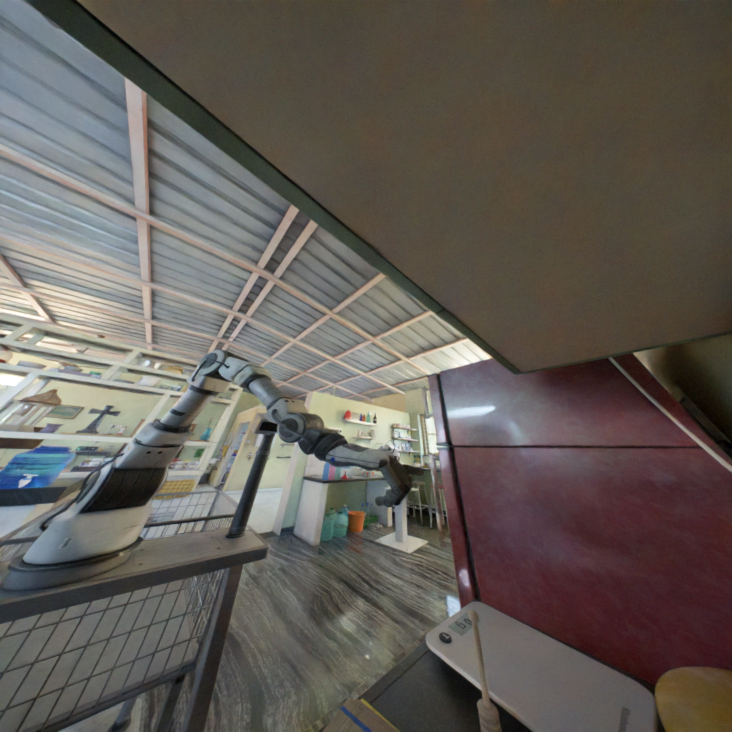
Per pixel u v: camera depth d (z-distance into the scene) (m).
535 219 0.197
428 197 0.184
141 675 0.492
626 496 0.437
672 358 0.595
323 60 0.122
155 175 1.688
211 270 2.587
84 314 3.428
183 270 2.583
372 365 4.459
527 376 0.672
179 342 4.395
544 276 0.258
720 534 0.354
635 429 0.469
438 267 0.251
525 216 0.195
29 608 0.327
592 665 0.279
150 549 0.498
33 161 1.533
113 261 2.446
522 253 0.230
